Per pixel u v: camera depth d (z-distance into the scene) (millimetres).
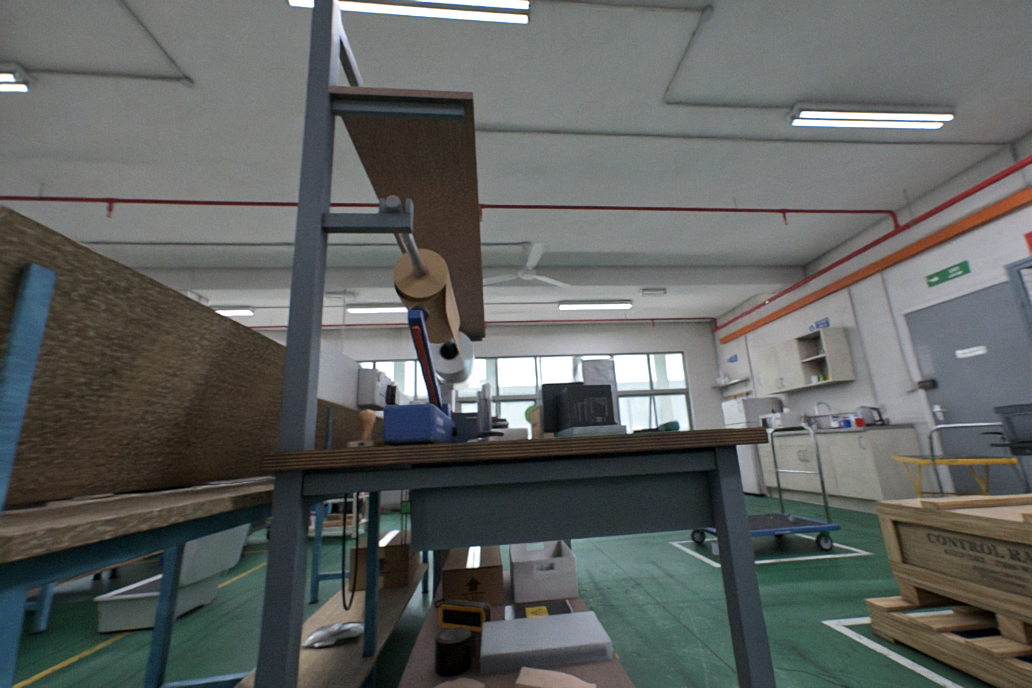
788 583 2344
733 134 3150
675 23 2296
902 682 1396
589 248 4854
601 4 2167
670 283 5402
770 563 2728
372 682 1372
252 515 717
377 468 1043
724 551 677
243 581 3007
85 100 2601
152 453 694
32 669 1857
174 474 766
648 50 2442
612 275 5340
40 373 486
